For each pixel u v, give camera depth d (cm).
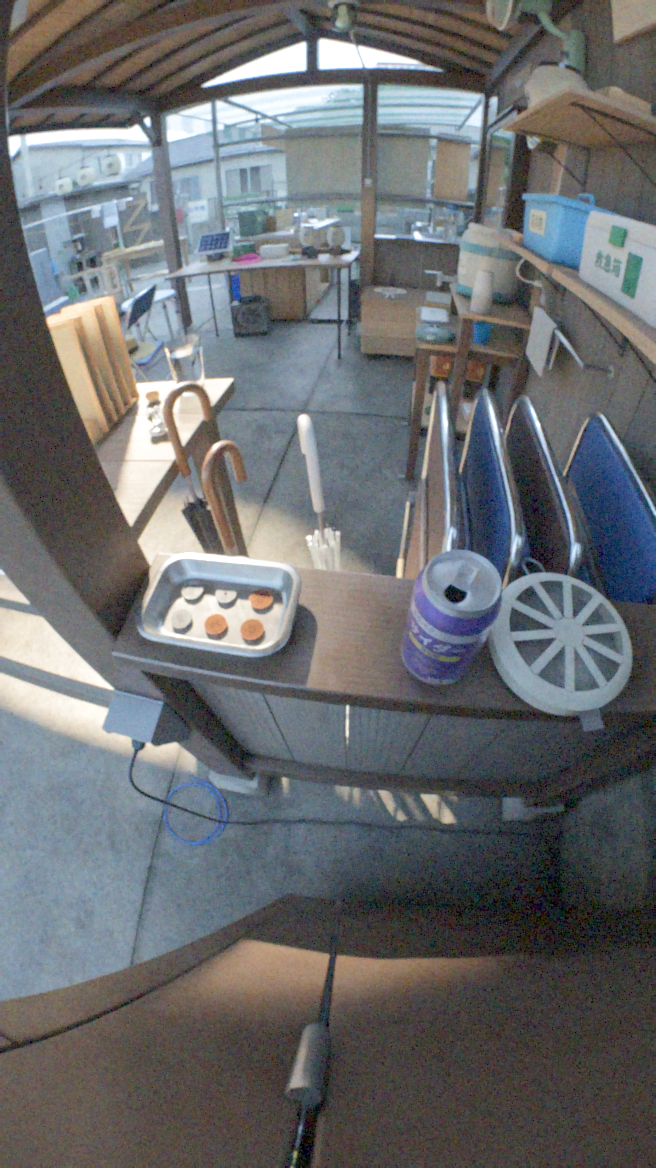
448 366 173.4
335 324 326.9
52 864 85.6
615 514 60.4
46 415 25.3
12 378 20.8
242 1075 7.7
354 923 51.8
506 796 88.9
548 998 16.9
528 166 104.7
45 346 22.9
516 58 69.6
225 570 43.3
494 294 133.9
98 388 68.6
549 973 22.8
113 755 110.1
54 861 86.3
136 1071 5.9
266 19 76.2
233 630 39.9
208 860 93.4
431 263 253.9
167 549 161.9
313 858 95.4
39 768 104.1
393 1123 5.1
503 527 50.7
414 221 551.5
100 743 112.0
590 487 70.2
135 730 50.1
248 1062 8.9
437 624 28.4
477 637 29.1
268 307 301.8
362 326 254.3
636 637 39.2
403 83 134.7
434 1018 15.8
